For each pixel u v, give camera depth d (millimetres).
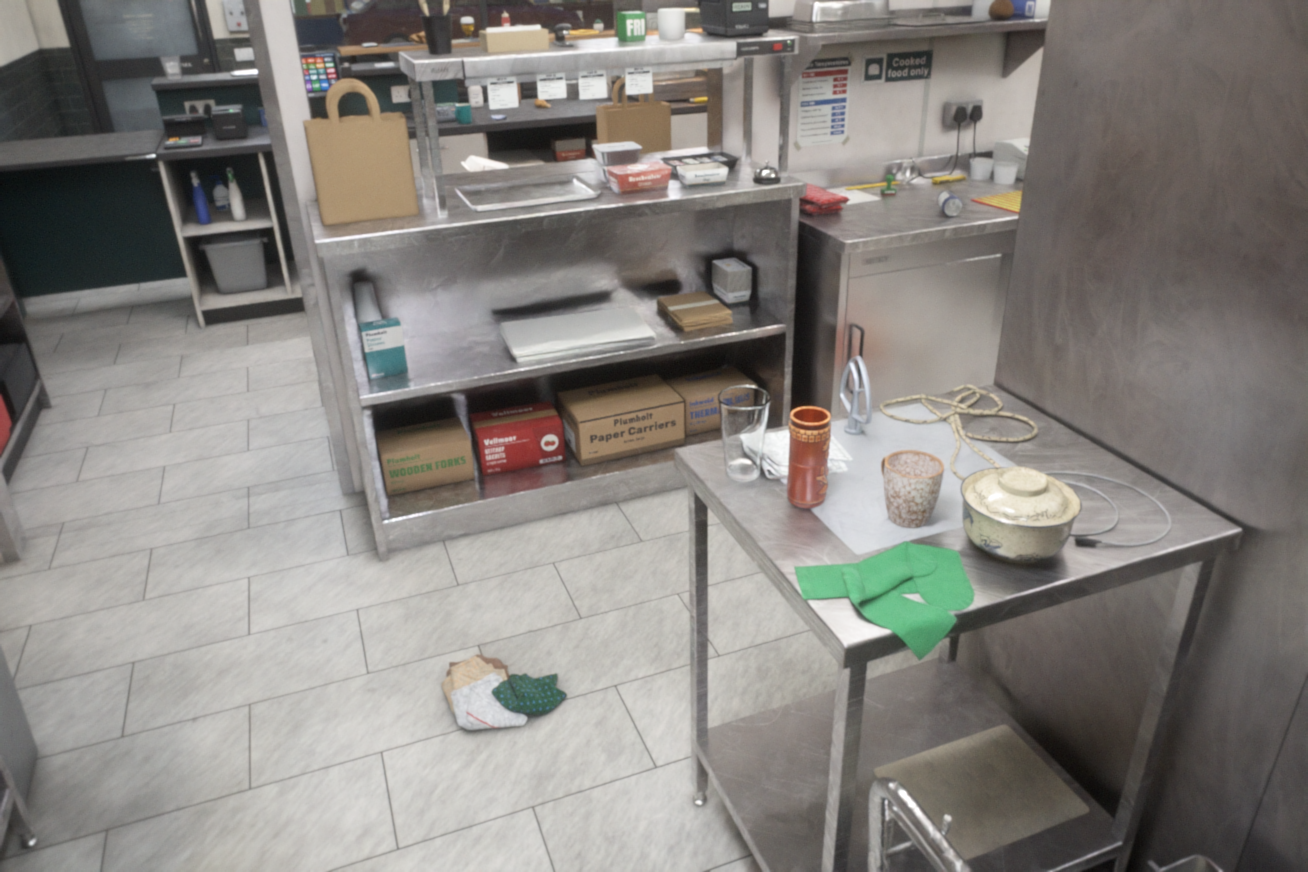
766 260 3259
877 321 3107
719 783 1946
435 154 2638
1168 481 1608
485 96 8262
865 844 1804
